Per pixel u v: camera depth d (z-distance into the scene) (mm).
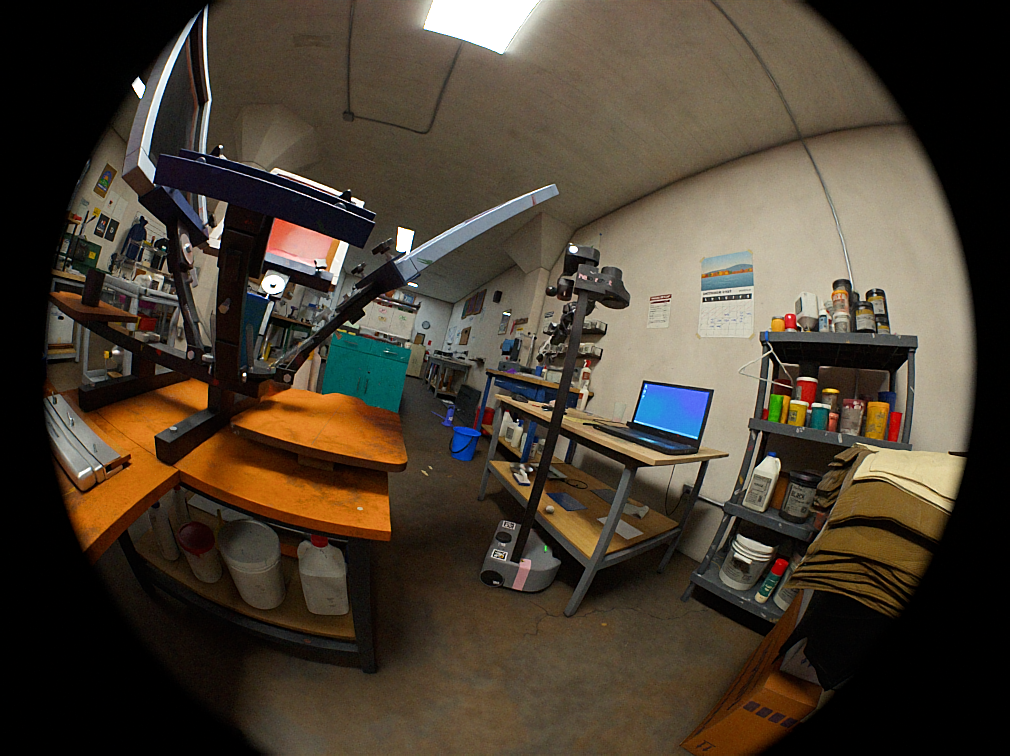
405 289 8892
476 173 2503
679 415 961
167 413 228
